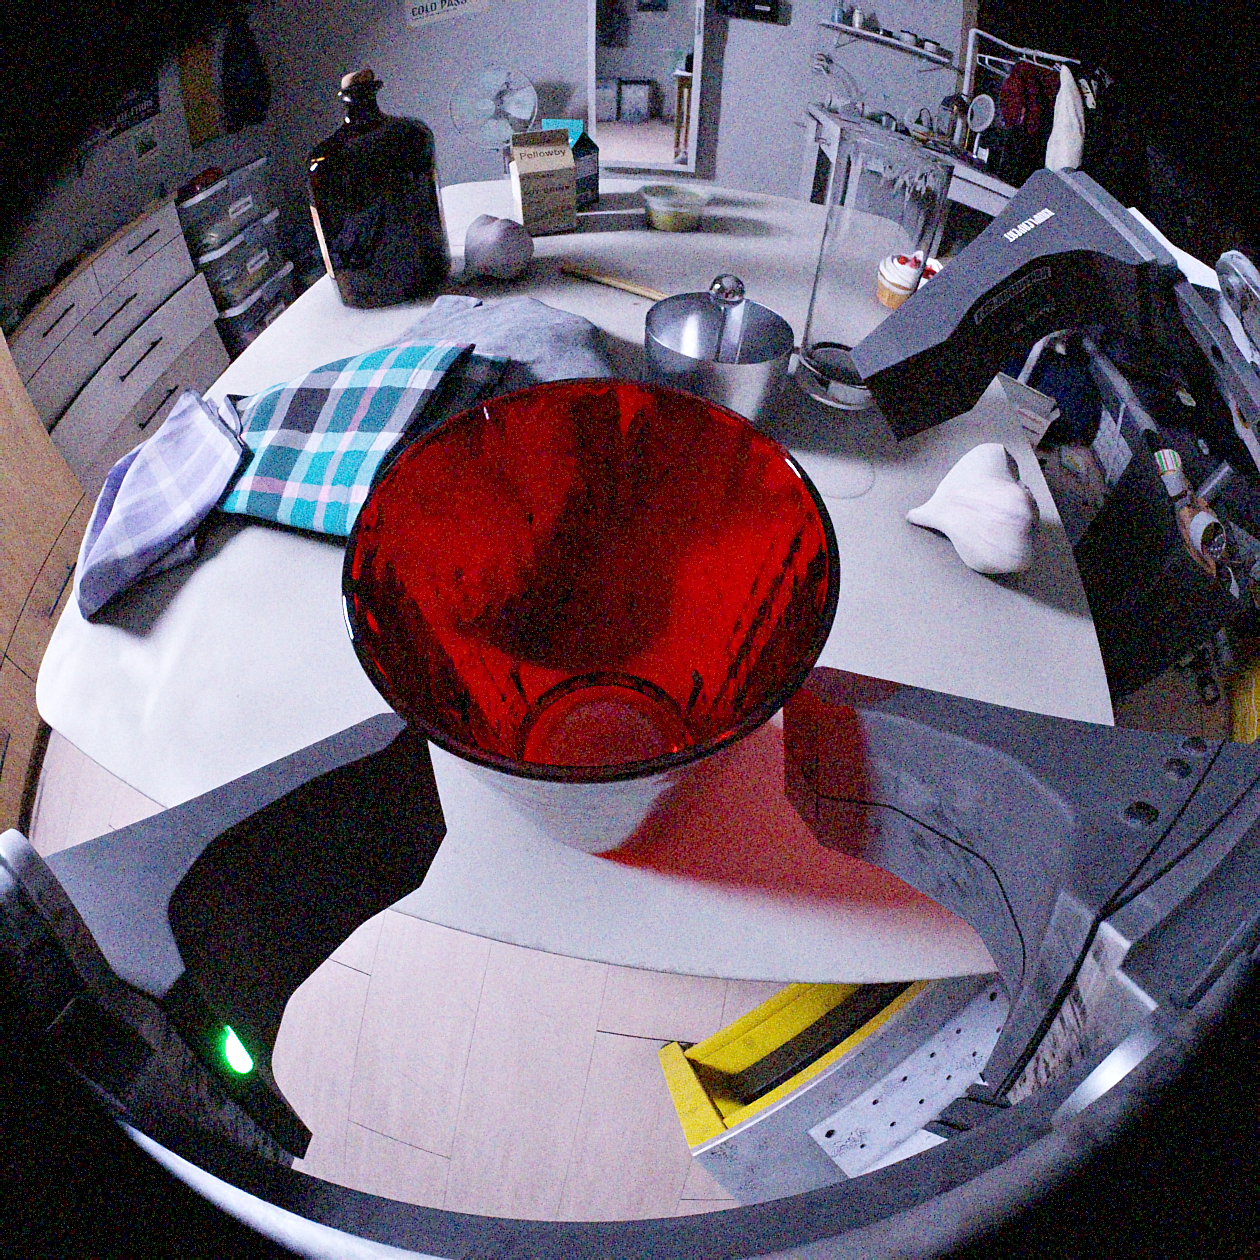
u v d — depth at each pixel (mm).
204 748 196
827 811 83
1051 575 253
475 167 1811
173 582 243
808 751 88
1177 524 642
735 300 251
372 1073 613
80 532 948
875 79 1209
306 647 225
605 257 430
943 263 1460
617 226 476
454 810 191
